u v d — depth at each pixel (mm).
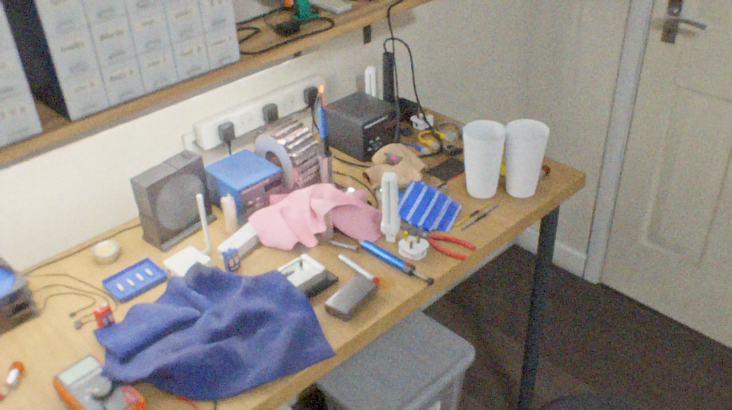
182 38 1235
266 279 1278
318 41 1443
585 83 2275
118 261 1399
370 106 1684
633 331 2380
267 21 1510
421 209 1447
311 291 1289
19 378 1155
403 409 1836
